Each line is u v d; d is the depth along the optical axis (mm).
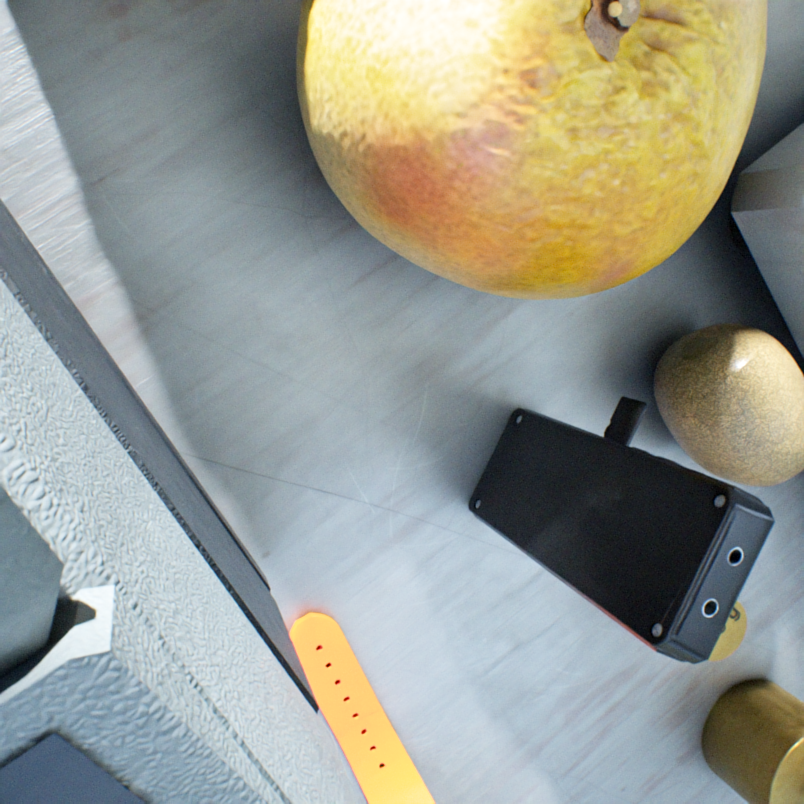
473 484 245
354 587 238
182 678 77
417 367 233
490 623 255
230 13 202
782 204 217
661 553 165
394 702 248
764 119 258
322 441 228
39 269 169
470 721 258
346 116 155
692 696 286
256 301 216
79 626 65
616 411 207
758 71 173
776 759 260
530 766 268
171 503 139
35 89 191
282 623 185
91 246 200
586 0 142
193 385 214
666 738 285
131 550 88
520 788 268
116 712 64
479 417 242
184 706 72
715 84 157
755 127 258
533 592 258
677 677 283
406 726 251
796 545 291
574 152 149
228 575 149
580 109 146
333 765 126
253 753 83
